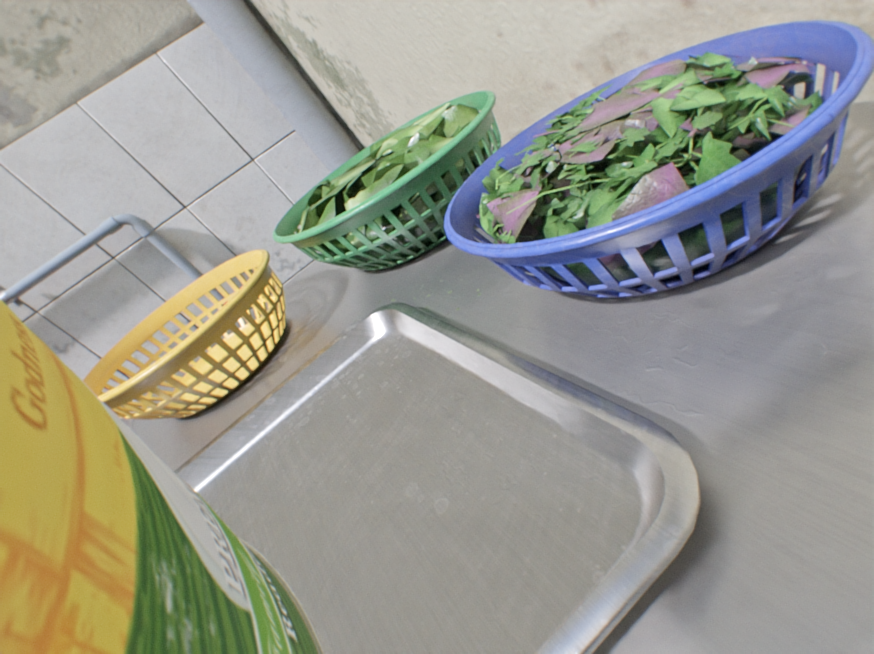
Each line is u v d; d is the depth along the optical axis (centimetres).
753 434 19.7
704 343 24.4
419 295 45.7
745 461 19.1
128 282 118.0
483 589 20.6
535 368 26.5
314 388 41.8
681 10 39.1
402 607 21.9
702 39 39.7
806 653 14.1
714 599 16.2
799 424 19.0
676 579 17.2
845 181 27.8
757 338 23.0
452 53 65.2
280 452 37.3
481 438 27.4
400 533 25.2
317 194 63.0
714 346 23.9
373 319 43.0
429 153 49.3
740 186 21.0
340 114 113.7
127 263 117.0
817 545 15.9
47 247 109.8
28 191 106.1
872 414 18.0
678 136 26.5
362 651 21.3
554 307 33.2
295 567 27.3
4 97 100.8
